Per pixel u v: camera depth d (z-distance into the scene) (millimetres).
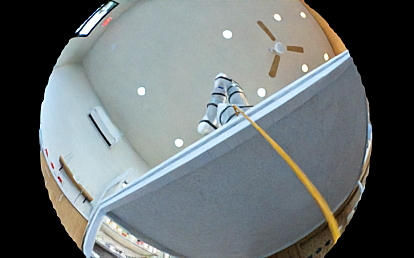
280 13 1652
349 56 165
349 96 283
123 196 394
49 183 428
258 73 2299
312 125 336
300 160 387
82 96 1848
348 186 553
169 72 2276
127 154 2584
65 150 1174
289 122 332
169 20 1830
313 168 408
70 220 515
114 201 410
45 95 620
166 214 476
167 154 2956
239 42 2058
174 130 2735
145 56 2114
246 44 2070
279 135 348
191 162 335
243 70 2284
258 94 2462
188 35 1996
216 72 2302
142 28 1847
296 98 272
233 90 832
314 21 1474
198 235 554
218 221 499
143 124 2664
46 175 410
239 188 421
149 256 1239
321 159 394
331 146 373
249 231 559
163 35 1964
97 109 1989
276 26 1837
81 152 1502
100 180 1653
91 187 1416
